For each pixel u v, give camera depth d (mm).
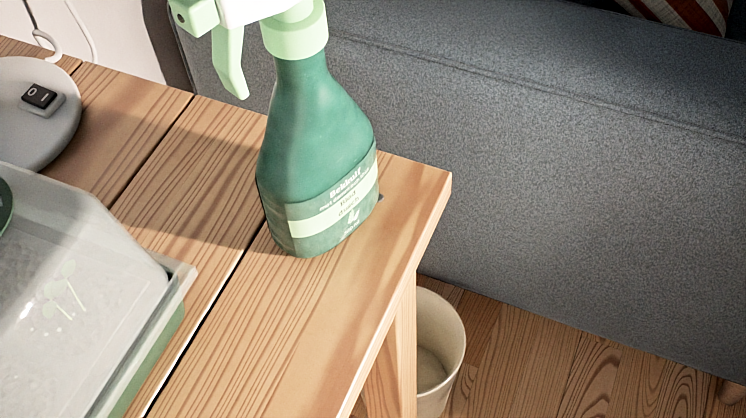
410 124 866
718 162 734
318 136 429
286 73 399
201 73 959
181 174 551
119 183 549
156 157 561
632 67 757
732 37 1009
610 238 886
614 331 1025
